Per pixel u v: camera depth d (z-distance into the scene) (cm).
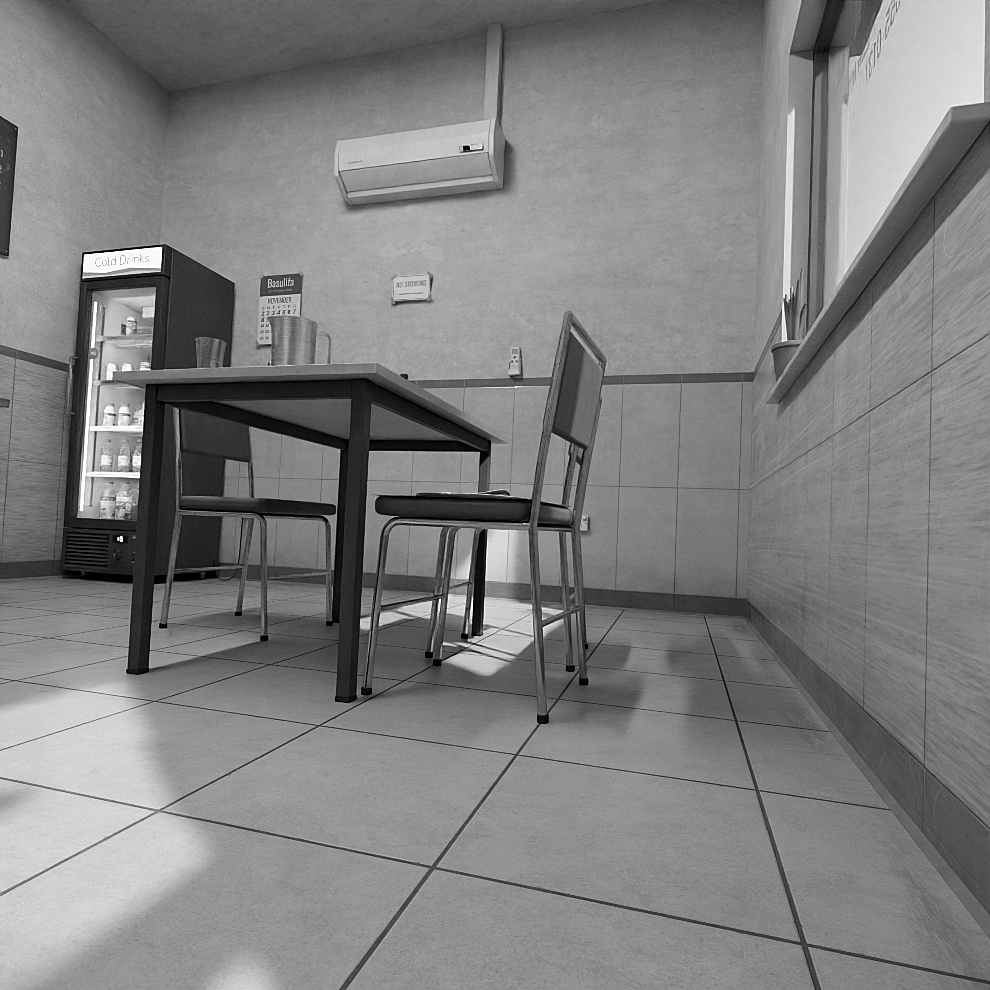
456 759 109.6
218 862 73.8
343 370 139.0
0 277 332.6
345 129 395.3
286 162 406.3
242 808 87.7
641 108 344.1
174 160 431.6
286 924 63.1
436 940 61.7
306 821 84.7
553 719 135.2
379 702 142.1
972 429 76.0
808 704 156.9
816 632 156.8
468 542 359.6
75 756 103.5
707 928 65.4
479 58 372.2
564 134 355.5
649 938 63.4
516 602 344.8
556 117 357.3
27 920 61.9
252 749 110.0
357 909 66.0
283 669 169.1
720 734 129.9
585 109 352.8
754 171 326.2
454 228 371.4
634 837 84.3
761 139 319.3
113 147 395.0
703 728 133.5
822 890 73.5
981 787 70.9
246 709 132.7
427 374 371.7
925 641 88.1
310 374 141.3
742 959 60.9
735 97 330.6
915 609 92.2
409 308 377.0
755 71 328.5
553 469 348.0
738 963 60.3
